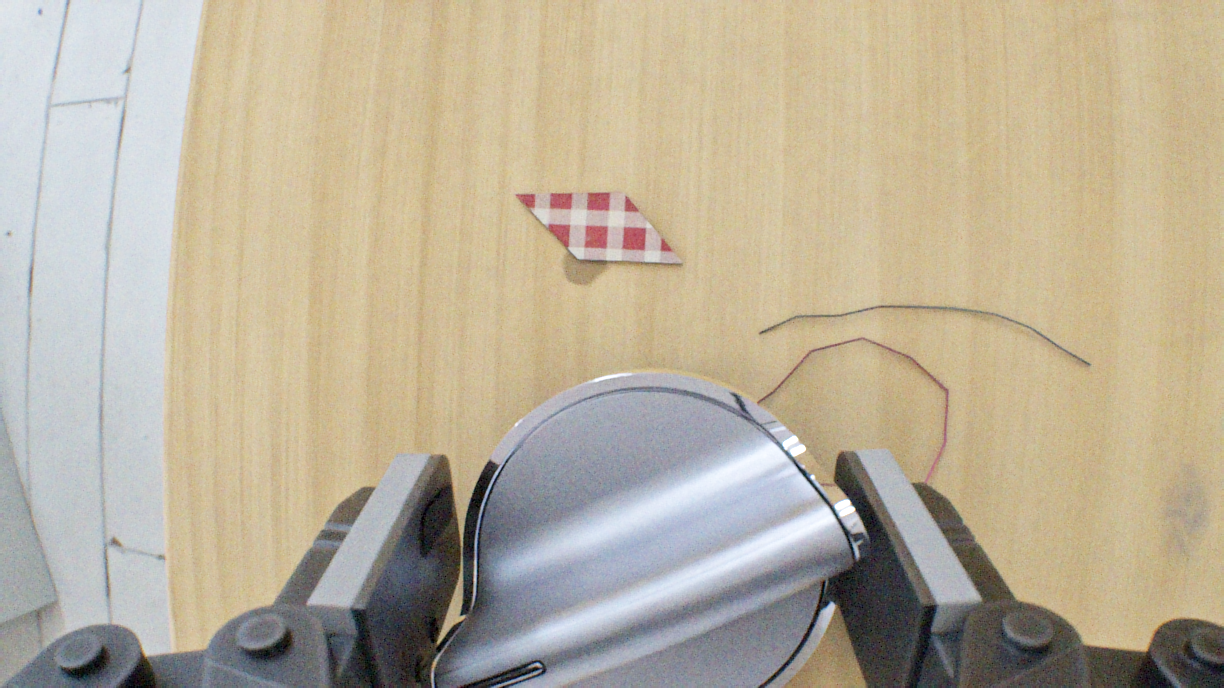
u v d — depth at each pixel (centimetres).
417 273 11.9
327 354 12.1
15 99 96.5
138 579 93.9
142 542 93.7
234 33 12.3
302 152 12.2
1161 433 10.6
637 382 10.4
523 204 11.7
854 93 11.2
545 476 10.5
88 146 94.4
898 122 11.1
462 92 11.9
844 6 11.2
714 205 11.4
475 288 11.8
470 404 11.9
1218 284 10.5
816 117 11.2
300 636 6.4
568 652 8.0
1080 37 10.7
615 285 11.6
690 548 8.5
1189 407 10.6
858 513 9.3
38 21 96.0
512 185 11.8
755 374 11.4
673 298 11.5
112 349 93.9
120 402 93.8
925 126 11.1
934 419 11.1
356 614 7.1
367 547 8.0
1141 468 10.7
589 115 11.6
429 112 11.9
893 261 11.1
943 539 7.9
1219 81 10.4
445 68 11.9
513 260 11.8
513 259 11.8
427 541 9.2
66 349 95.0
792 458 9.9
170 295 12.5
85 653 5.7
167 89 92.8
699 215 11.5
